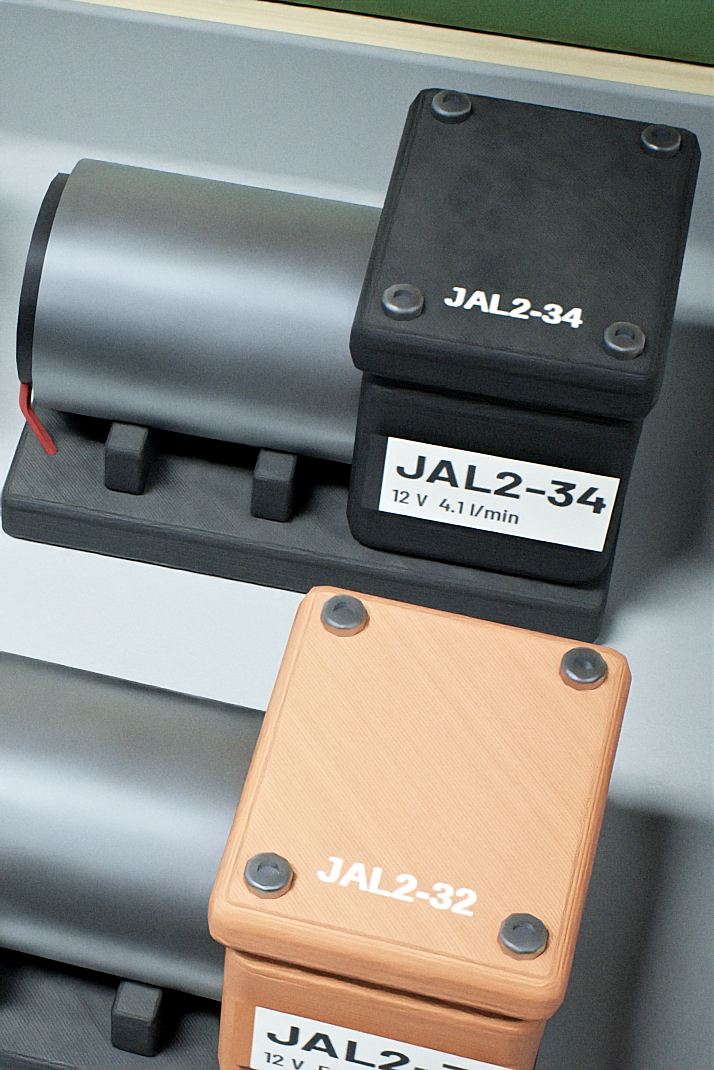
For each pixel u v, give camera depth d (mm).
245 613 398
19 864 326
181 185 383
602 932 367
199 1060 345
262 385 376
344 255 373
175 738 328
